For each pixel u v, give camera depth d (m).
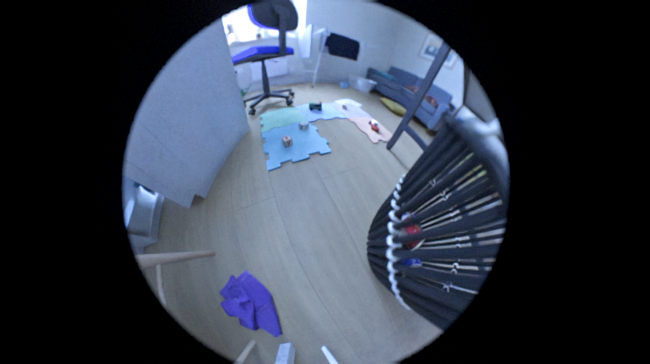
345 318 0.183
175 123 0.124
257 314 0.164
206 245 0.254
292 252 0.304
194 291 0.133
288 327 0.155
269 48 0.288
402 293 0.085
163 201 0.272
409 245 0.231
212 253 0.234
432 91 0.697
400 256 0.112
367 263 0.292
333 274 0.275
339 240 0.332
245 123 0.513
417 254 0.080
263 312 0.170
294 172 0.441
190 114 0.167
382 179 0.459
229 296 0.175
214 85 0.196
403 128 0.401
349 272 0.278
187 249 0.215
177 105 0.103
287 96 0.685
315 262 0.293
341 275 0.273
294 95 0.932
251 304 0.176
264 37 0.518
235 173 0.421
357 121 0.680
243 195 0.377
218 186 0.383
